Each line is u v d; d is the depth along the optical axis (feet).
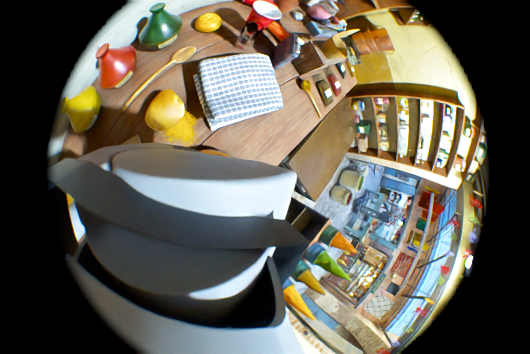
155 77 0.497
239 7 0.502
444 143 1.334
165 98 0.481
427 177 2.782
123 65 0.203
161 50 0.416
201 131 0.821
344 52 0.716
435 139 1.726
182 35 0.442
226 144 0.946
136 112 0.504
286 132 1.203
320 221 4.201
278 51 0.820
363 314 6.354
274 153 1.193
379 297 6.845
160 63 0.469
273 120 1.099
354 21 1.322
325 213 7.641
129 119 0.483
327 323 7.144
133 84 0.405
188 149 0.265
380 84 2.699
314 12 0.720
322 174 3.851
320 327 2.307
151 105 0.462
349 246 2.691
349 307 8.509
